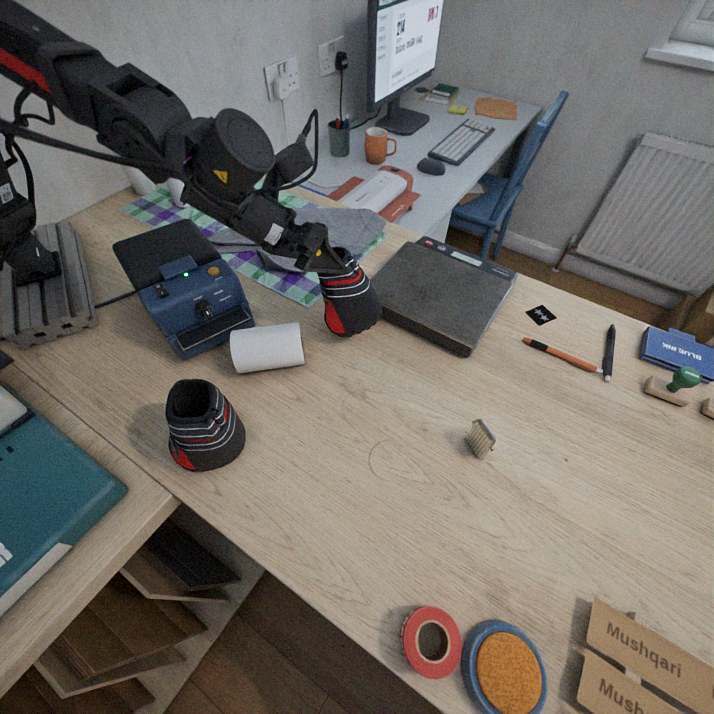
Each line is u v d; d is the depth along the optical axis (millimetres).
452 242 2258
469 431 518
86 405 551
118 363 596
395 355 620
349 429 539
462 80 1768
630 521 475
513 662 367
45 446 466
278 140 1232
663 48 1351
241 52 985
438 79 1820
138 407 551
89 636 686
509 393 583
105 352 608
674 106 1438
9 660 379
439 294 640
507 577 434
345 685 1051
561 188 1862
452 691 374
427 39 1381
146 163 332
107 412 545
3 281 641
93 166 820
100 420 537
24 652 385
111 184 868
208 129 339
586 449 531
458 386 588
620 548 456
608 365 607
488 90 1738
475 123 1486
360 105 1513
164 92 365
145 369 591
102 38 732
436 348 631
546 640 400
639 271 1866
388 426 544
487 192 1765
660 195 1602
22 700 703
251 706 1021
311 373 595
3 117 668
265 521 463
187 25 848
